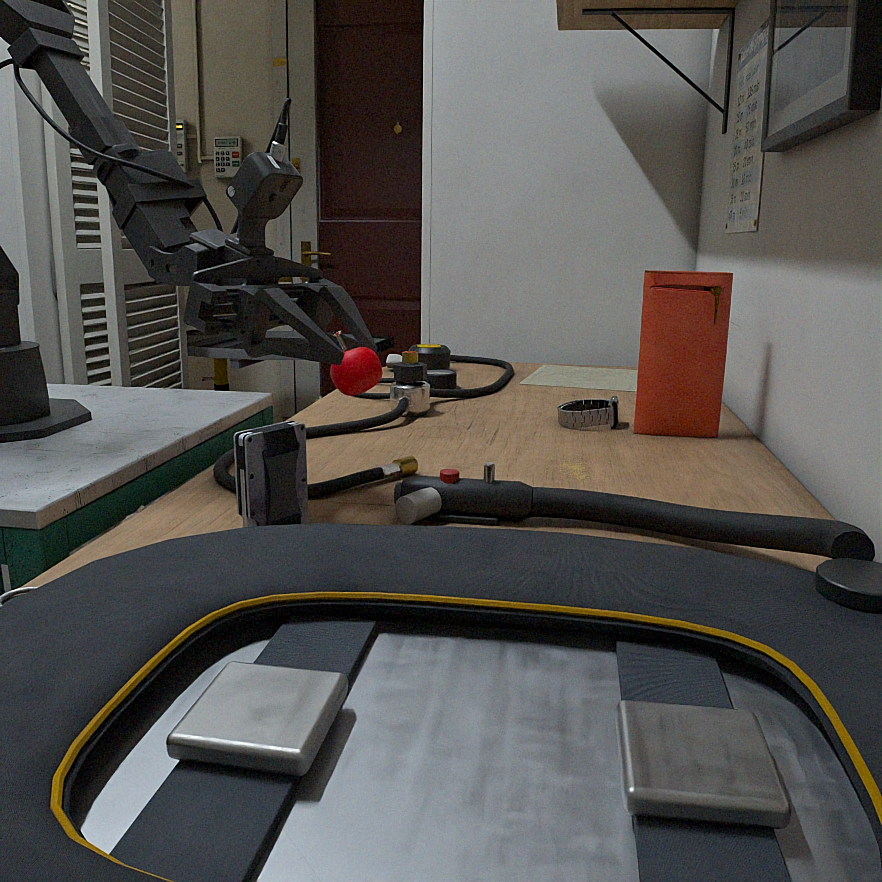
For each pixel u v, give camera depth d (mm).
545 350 1546
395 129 3116
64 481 634
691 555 473
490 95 1451
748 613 407
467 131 1473
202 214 3334
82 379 1847
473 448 865
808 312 763
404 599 437
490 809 299
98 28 1619
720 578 443
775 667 373
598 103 1424
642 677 382
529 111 1447
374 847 279
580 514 624
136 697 343
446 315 1561
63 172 1727
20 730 300
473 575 449
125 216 684
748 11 1074
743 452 862
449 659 410
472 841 282
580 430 955
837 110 623
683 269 1468
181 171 715
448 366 1363
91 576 440
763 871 259
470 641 429
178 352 2158
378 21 3038
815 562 560
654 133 1420
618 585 438
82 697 323
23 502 581
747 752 305
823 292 720
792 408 804
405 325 3308
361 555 468
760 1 1002
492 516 633
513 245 1509
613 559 465
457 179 1497
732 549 584
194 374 3511
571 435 929
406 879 264
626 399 1151
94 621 385
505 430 950
